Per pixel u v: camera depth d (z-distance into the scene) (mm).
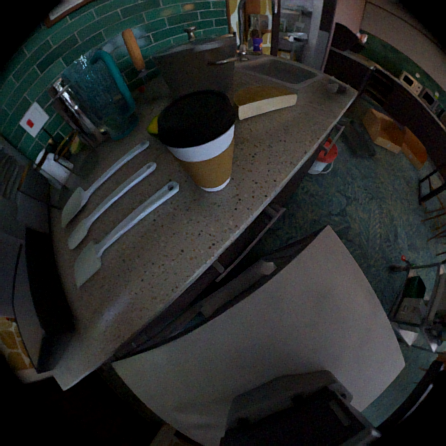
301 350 158
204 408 117
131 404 463
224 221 174
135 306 144
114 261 166
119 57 225
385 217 1002
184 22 240
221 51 169
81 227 174
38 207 170
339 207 1086
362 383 90
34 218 146
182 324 484
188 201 186
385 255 887
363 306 167
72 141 158
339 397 55
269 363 156
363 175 1172
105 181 216
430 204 937
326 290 189
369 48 870
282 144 207
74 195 196
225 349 171
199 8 202
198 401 125
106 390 446
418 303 349
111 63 98
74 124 175
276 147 206
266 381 141
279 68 407
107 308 142
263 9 289
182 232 173
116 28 123
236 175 194
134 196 197
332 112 238
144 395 121
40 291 88
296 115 232
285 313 185
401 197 1045
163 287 152
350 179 1166
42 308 73
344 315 168
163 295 149
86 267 155
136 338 332
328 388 83
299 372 141
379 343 125
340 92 268
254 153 204
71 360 88
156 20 179
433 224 837
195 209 182
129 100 172
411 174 1132
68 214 188
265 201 179
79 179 233
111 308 142
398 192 1069
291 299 192
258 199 180
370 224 1004
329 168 1219
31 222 133
